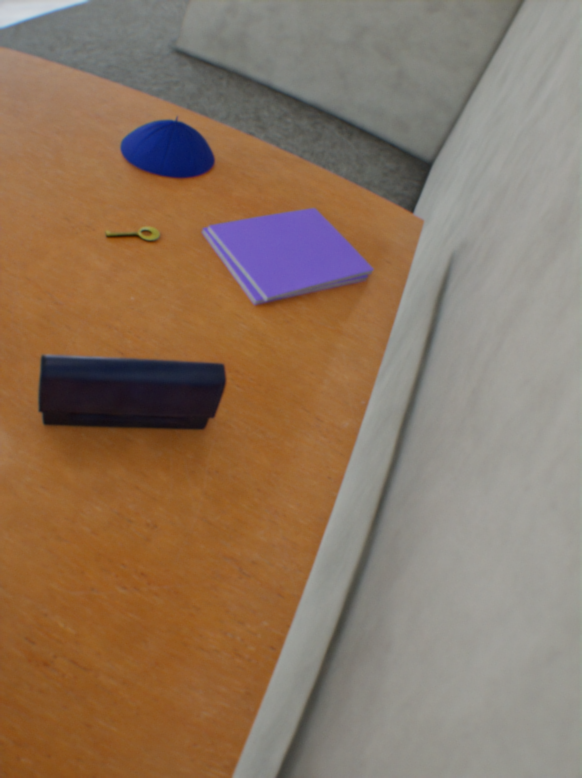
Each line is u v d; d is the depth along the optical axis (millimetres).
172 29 3845
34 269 763
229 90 3356
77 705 461
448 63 3078
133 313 775
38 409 639
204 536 618
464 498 495
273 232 955
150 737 466
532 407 448
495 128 1451
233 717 505
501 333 621
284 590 609
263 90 3509
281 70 3464
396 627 480
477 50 2954
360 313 930
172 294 820
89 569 551
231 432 712
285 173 1127
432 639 400
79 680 477
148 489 629
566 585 280
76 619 514
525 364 508
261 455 707
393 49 3134
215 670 530
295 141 3160
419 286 1450
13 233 791
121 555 572
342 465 737
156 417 654
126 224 881
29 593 512
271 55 3408
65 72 1149
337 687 527
